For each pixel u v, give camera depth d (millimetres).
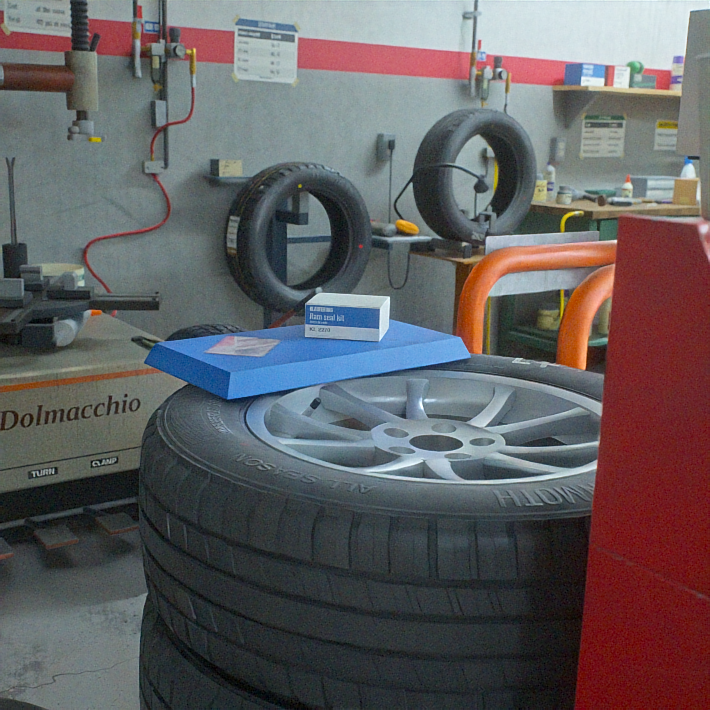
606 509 717
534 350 5422
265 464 976
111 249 3911
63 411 2624
